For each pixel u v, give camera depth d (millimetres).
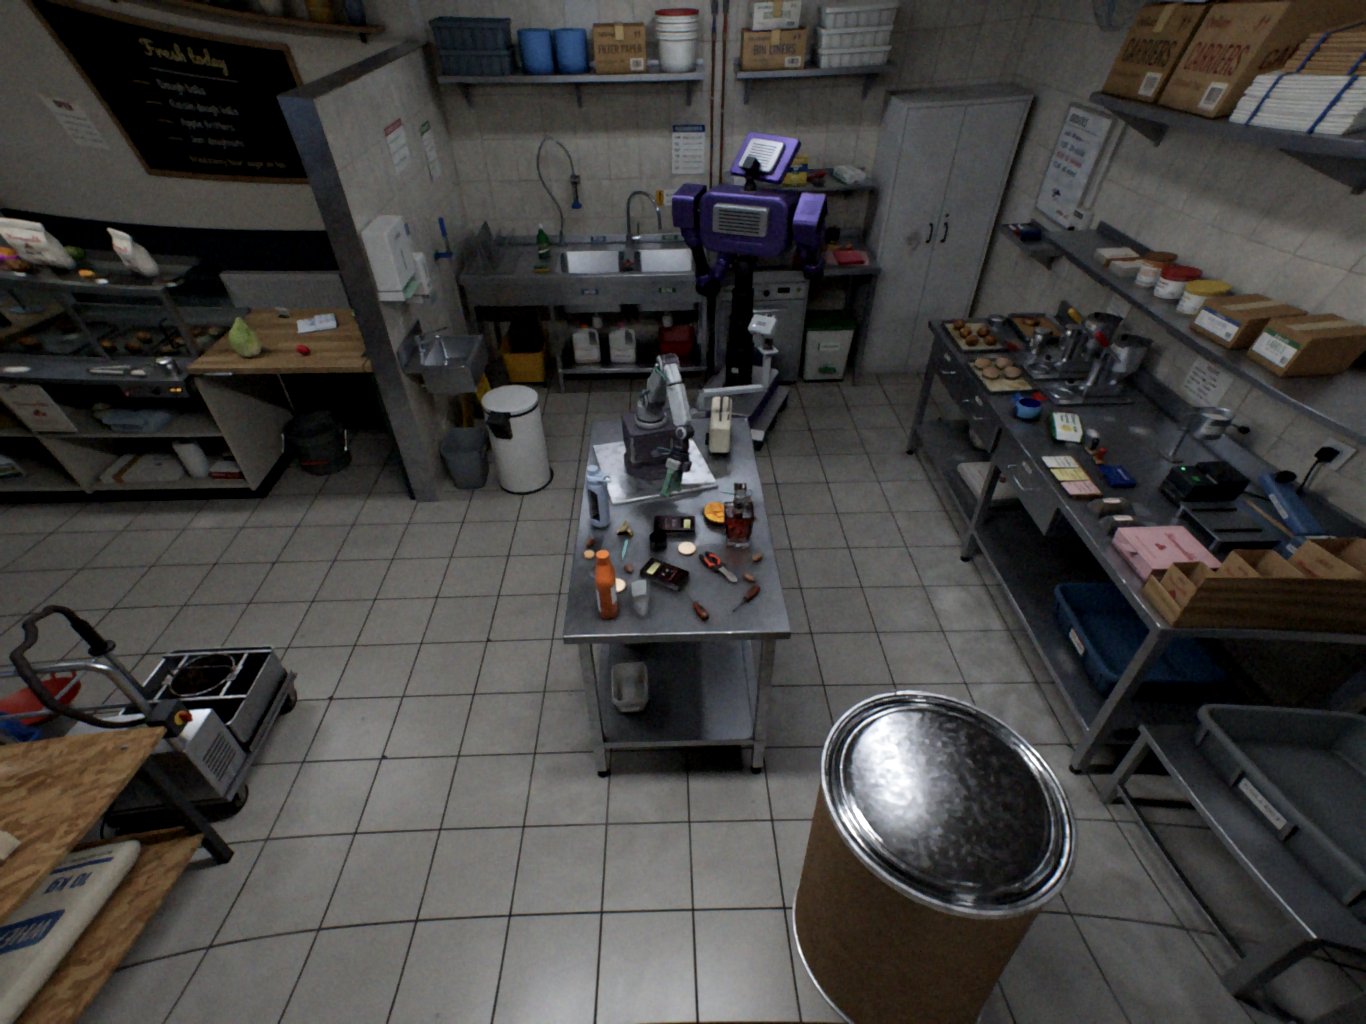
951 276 4870
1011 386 3373
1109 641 2990
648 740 2650
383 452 4624
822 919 2035
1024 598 3192
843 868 1793
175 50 4452
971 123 4286
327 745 2936
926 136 4321
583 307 4811
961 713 1965
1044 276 4150
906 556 3763
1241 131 2521
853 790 1793
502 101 4559
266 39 4397
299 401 4517
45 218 5053
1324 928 2044
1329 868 2076
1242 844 2165
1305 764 2359
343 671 3232
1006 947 1753
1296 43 2556
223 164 4785
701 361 5050
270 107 4582
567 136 4687
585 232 5078
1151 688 2724
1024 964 2311
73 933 2243
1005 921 1628
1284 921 2476
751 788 2750
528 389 4053
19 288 3518
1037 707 3024
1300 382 2392
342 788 2786
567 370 5073
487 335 5475
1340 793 2301
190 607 3566
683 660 2939
